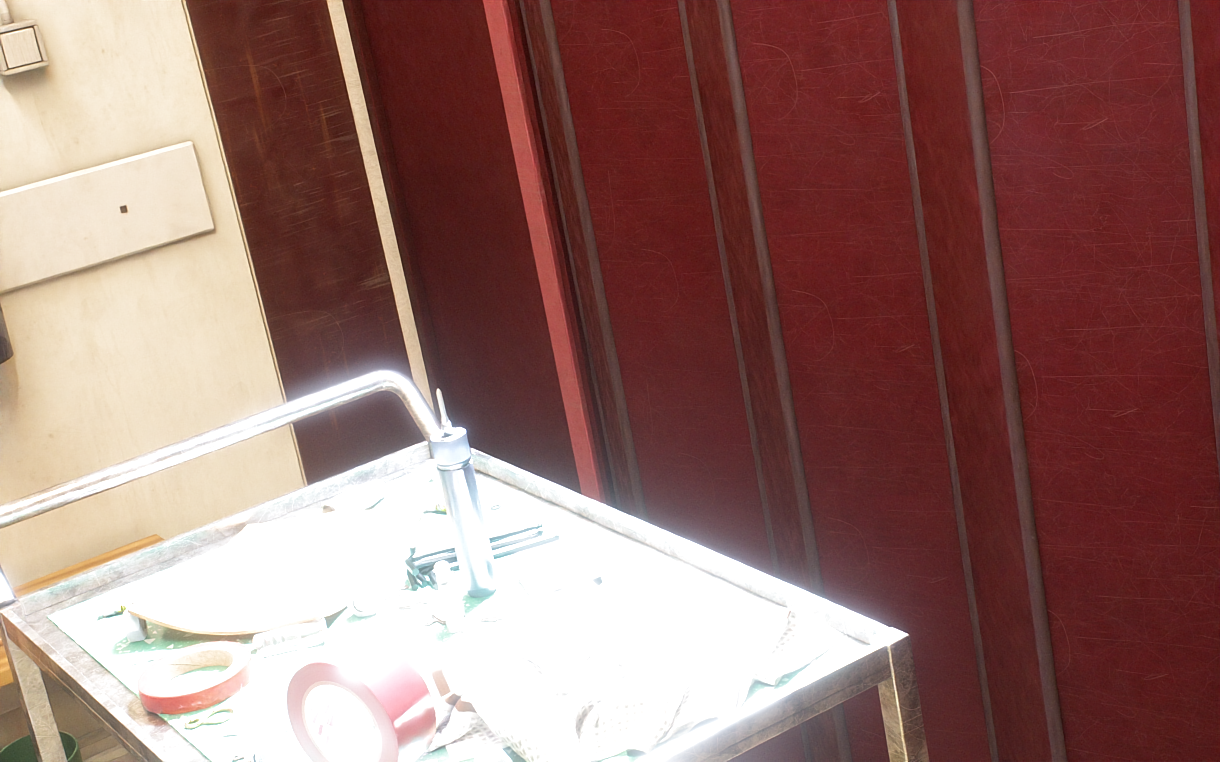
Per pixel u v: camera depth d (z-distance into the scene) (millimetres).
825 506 2703
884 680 1708
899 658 1708
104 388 3476
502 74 3174
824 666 1719
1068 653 2369
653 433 3049
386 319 3739
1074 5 2074
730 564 1907
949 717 2715
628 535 2061
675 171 2845
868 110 2443
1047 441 2279
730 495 3007
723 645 1724
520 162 3218
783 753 3138
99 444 3489
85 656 2032
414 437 3816
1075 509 2291
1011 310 2243
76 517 3491
